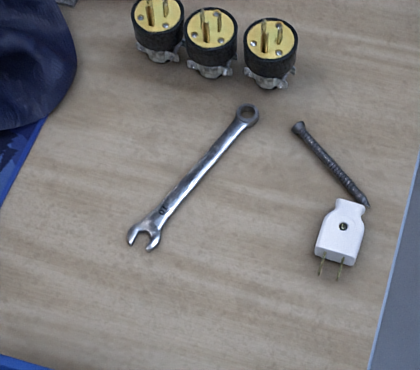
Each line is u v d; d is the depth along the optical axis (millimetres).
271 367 642
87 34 778
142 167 718
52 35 766
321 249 668
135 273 678
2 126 722
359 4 784
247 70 742
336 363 642
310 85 748
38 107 738
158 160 720
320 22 776
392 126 728
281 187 706
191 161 719
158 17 724
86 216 700
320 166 714
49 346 654
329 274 673
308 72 754
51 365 648
